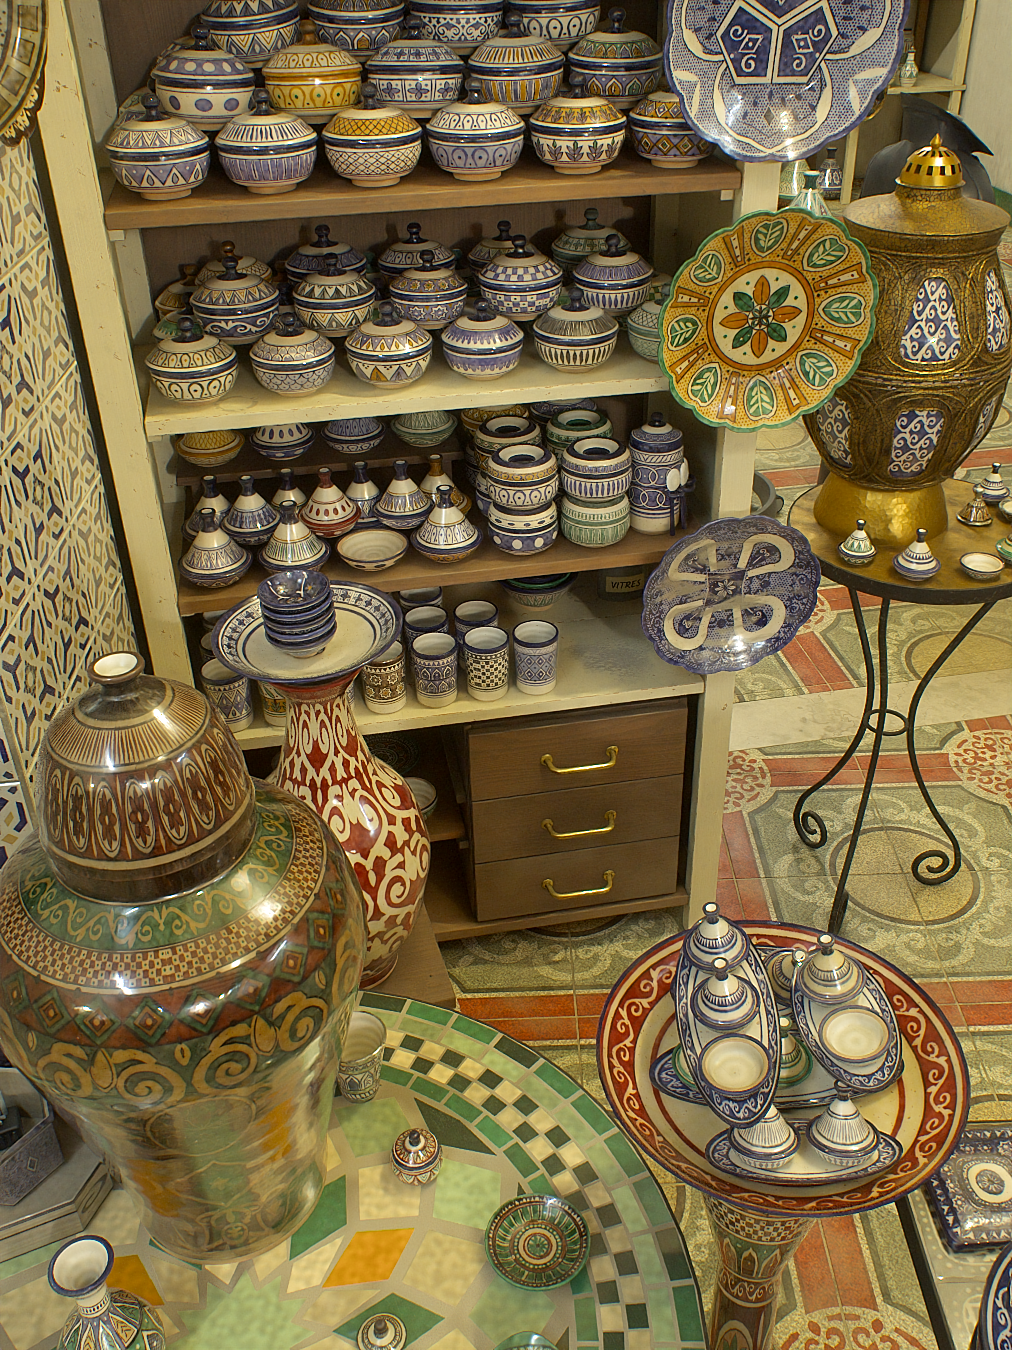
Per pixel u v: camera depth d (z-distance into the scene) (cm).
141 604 176.6
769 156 154.9
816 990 104.8
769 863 249.0
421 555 187.8
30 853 103.8
